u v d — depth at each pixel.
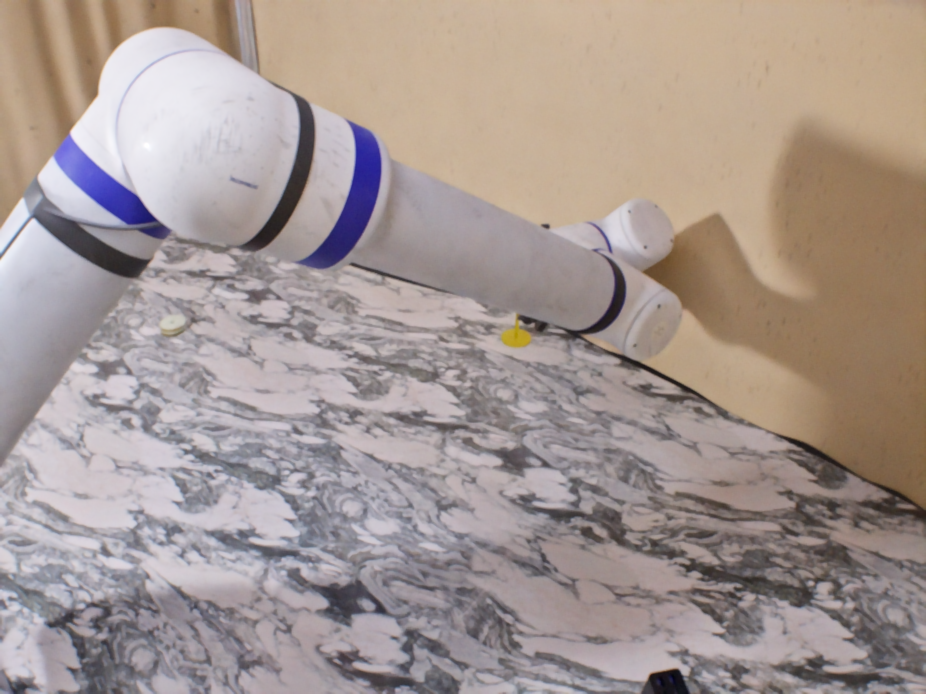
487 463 1.091
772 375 1.101
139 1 1.449
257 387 1.236
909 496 1.011
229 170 0.448
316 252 0.534
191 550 0.938
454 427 1.158
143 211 0.569
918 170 0.816
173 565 0.915
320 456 1.098
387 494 1.035
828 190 0.912
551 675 0.796
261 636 0.833
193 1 1.556
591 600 0.884
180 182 0.446
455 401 1.212
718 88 0.962
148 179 0.453
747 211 1.014
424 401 1.211
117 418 1.159
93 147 0.540
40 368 0.587
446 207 0.601
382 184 0.532
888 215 0.874
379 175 0.530
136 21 1.469
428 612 0.869
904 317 0.906
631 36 1.014
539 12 1.108
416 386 1.245
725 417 1.180
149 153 0.444
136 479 1.044
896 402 0.962
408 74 1.396
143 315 1.423
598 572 0.921
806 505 1.010
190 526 0.973
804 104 0.879
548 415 1.184
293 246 0.521
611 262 0.797
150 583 0.889
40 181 0.554
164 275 1.560
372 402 1.207
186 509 0.999
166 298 1.479
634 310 0.815
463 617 0.864
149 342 1.344
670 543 0.959
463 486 1.050
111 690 0.756
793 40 0.851
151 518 0.982
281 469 1.073
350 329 1.388
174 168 0.442
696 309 1.163
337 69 1.538
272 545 0.952
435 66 1.328
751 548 0.947
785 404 1.110
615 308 0.789
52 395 1.204
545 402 1.212
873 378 0.981
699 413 1.189
